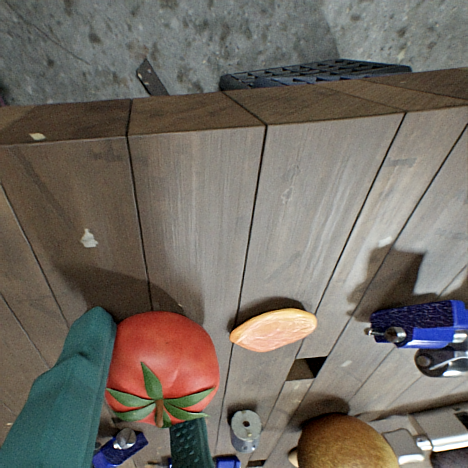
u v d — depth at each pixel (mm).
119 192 94
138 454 276
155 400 119
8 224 99
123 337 112
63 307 130
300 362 206
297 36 700
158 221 103
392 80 123
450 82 110
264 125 84
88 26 659
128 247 110
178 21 664
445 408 247
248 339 146
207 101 115
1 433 219
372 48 730
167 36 680
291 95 114
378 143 90
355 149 91
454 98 91
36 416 67
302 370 202
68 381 73
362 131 87
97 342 95
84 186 92
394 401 236
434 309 120
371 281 134
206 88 755
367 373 198
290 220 107
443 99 91
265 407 223
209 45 696
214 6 653
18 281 117
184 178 93
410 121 86
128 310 134
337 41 714
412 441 243
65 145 83
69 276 117
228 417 231
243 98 115
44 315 132
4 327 136
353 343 170
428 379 212
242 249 115
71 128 92
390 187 101
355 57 738
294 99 108
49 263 112
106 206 97
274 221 107
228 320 145
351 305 145
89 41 676
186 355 110
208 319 143
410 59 753
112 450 214
